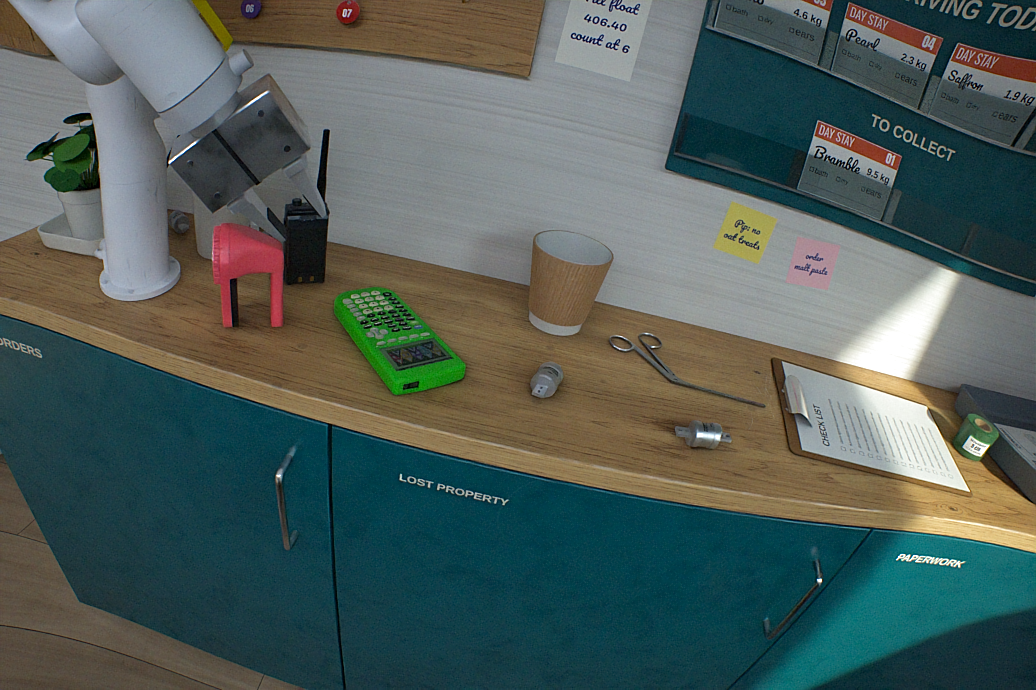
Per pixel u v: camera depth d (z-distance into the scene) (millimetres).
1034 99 645
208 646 1000
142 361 621
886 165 728
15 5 372
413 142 829
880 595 682
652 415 693
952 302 828
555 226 866
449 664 854
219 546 783
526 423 641
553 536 664
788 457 666
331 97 807
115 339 612
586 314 805
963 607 683
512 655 814
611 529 649
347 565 747
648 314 908
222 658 1088
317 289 788
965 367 881
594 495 626
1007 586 651
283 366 638
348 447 636
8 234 995
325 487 673
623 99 766
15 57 809
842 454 679
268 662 977
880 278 832
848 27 645
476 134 814
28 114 858
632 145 796
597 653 788
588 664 808
